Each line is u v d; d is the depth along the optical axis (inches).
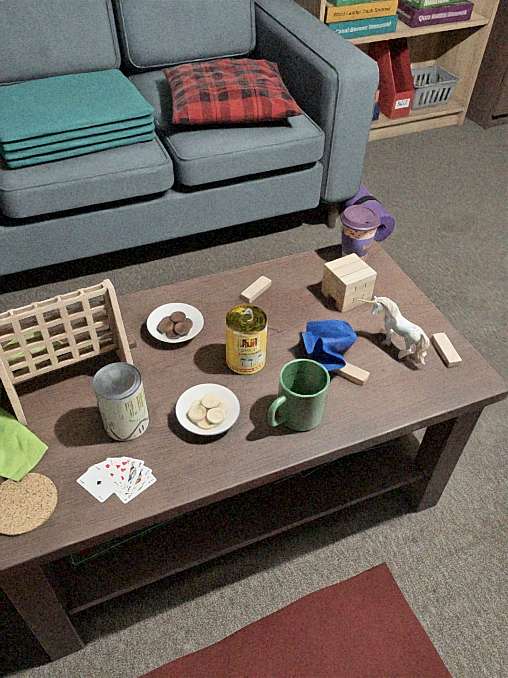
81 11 72.31
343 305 46.43
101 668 44.59
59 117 61.51
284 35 75.88
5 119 60.96
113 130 63.34
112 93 66.04
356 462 51.05
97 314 46.32
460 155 100.34
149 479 36.15
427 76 111.04
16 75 73.57
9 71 72.95
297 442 38.27
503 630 47.09
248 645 45.54
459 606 48.25
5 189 60.30
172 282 75.80
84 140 62.65
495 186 93.57
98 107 63.31
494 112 104.08
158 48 77.44
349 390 41.42
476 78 105.92
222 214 73.37
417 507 53.20
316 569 50.04
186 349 43.87
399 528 52.79
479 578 49.88
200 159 65.91
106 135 63.53
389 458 51.41
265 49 81.46
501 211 88.66
